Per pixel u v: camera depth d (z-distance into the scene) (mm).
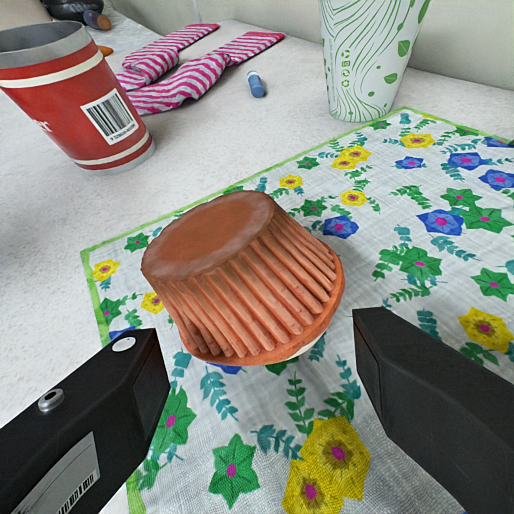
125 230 213
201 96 352
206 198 223
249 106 317
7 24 761
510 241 162
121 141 247
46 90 201
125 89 388
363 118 259
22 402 144
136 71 415
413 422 65
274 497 109
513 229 167
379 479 108
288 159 241
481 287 147
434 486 106
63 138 232
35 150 316
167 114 333
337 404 123
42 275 195
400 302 147
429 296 147
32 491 54
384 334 74
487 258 157
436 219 178
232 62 389
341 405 122
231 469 115
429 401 60
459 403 55
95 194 248
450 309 142
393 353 68
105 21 820
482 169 201
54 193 257
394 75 229
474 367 62
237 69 393
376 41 204
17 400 145
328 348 137
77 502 62
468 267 155
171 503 112
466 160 209
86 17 827
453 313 140
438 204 186
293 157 242
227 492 111
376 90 235
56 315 173
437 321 139
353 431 117
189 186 237
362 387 125
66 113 215
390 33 200
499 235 165
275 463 114
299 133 267
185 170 253
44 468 56
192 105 339
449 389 58
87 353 154
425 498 104
